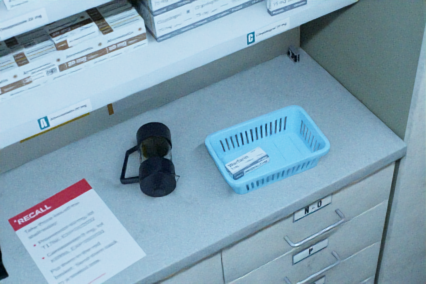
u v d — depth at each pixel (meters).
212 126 1.795
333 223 1.734
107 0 1.282
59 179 1.704
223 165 1.693
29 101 1.417
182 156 1.728
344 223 1.832
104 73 1.463
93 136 1.803
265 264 1.759
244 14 1.575
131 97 1.796
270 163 1.686
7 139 1.367
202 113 1.833
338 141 1.723
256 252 1.697
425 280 2.326
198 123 1.807
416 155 1.752
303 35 1.962
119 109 1.801
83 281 1.487
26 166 1.744
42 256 1.542
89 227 1.589
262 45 1.924
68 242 1.564
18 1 1.226
